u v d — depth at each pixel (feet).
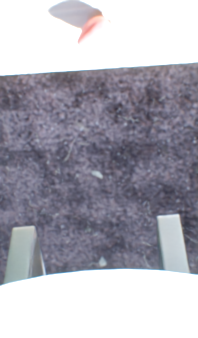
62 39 1.457
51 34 1.455
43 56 1.502
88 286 0.251
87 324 0.230
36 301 0.246
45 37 1.465
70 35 1.445
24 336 0.230
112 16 1.387
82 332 0.226
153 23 1.374
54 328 0.230
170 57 1.421
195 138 4.741
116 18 1.388
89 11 1.392
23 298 0.251
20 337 0.230
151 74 4.454
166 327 0.229
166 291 0.248
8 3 1.427
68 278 0.260
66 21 1.423
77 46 1.460
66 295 0.247
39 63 1.519
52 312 0.239
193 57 1.407
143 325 0.229
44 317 0.237
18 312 0.243
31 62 1.522
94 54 1.464
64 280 0.259
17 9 1.432
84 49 1.372
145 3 1.347
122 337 0.224
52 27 1.442
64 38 1.454
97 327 0.228
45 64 1.516
